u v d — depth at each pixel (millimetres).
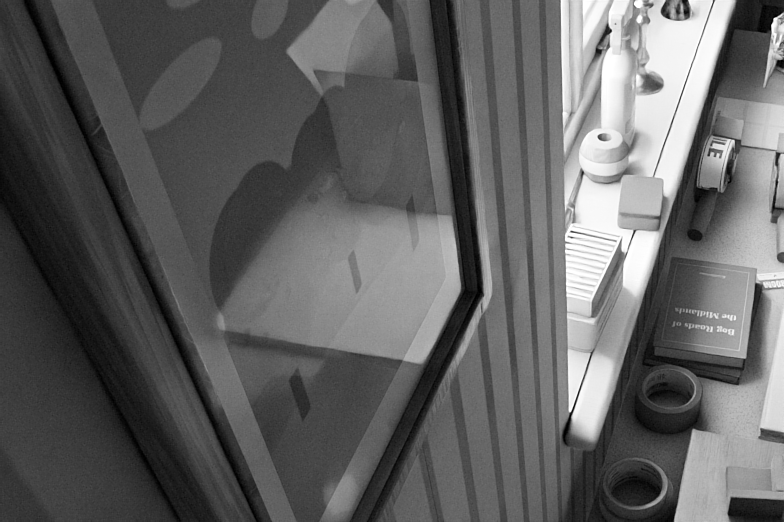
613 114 1560
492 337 819
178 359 340
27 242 285
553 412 1141
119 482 354
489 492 907
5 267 282
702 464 1379
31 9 246
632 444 1453
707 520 1316
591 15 1710
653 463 1370
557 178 944
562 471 1274
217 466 379
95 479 340
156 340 326
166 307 324
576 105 1590
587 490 1529
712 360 1538
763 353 1591
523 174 820
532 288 926
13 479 300
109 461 346
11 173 263
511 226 813
